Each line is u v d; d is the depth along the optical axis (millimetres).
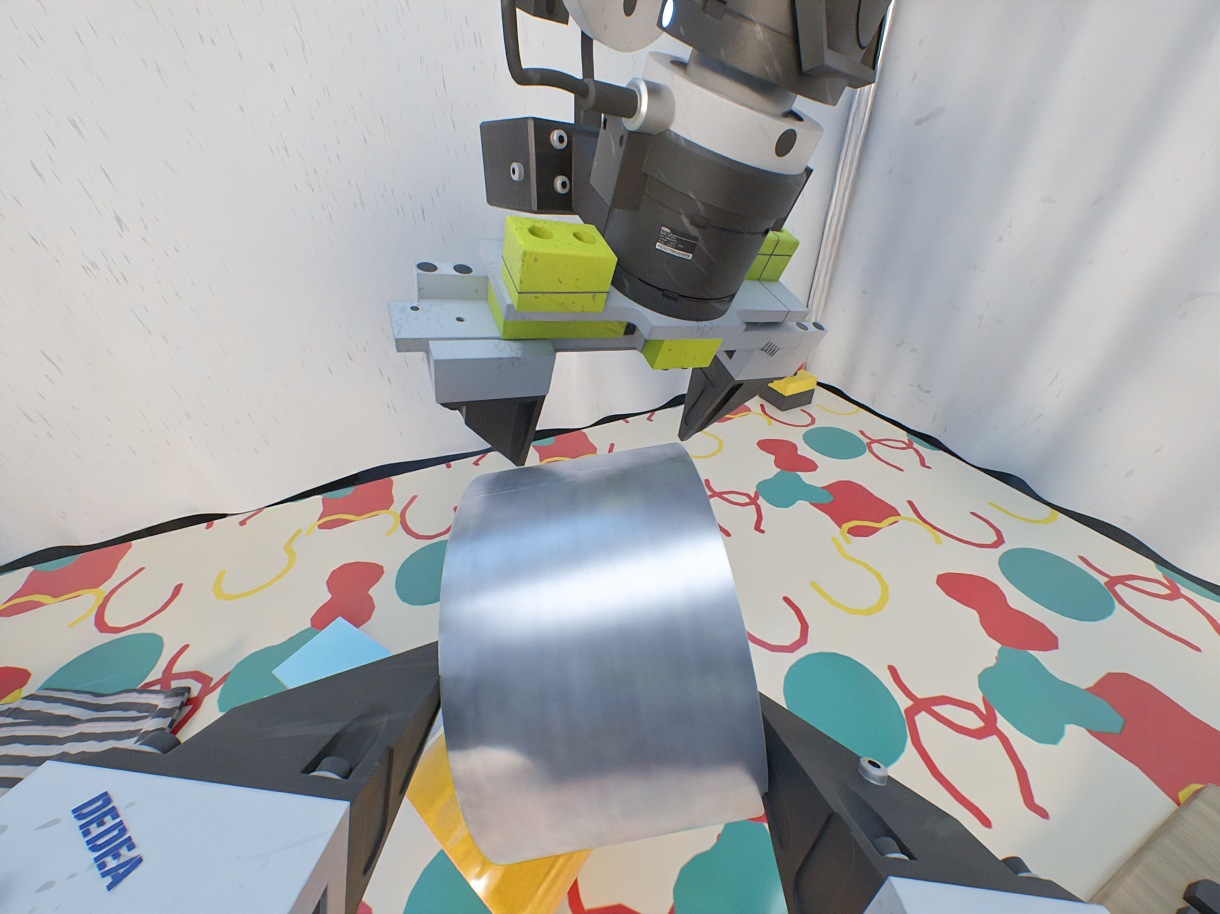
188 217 422
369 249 501
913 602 432
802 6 91
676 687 105
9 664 402
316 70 411
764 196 125
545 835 112
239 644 413
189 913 50
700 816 116
